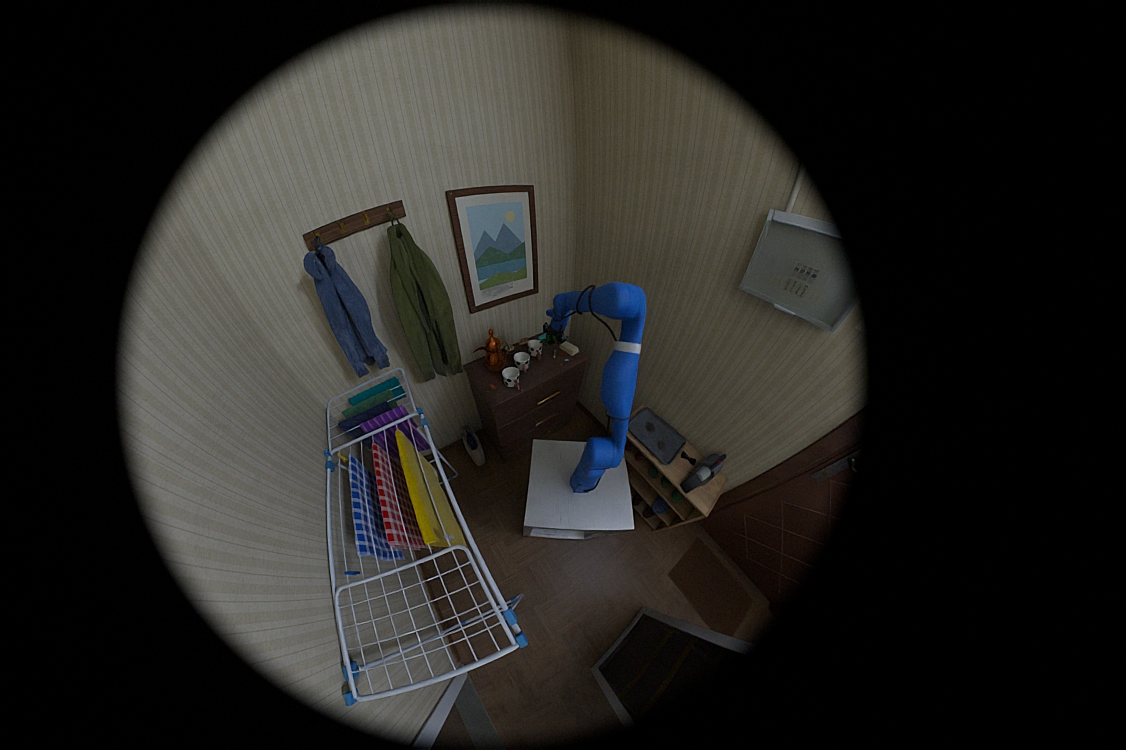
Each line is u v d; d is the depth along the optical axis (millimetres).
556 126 608
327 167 416
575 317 1444
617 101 408
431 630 644
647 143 449
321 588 366
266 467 431
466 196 705
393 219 641
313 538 467
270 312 585
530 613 783
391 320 907
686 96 236
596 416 1675
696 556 756
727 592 526
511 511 1289
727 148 254
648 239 703
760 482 494
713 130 251
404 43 226
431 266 708
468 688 481
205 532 174
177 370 223
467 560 1065
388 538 514
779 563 368
